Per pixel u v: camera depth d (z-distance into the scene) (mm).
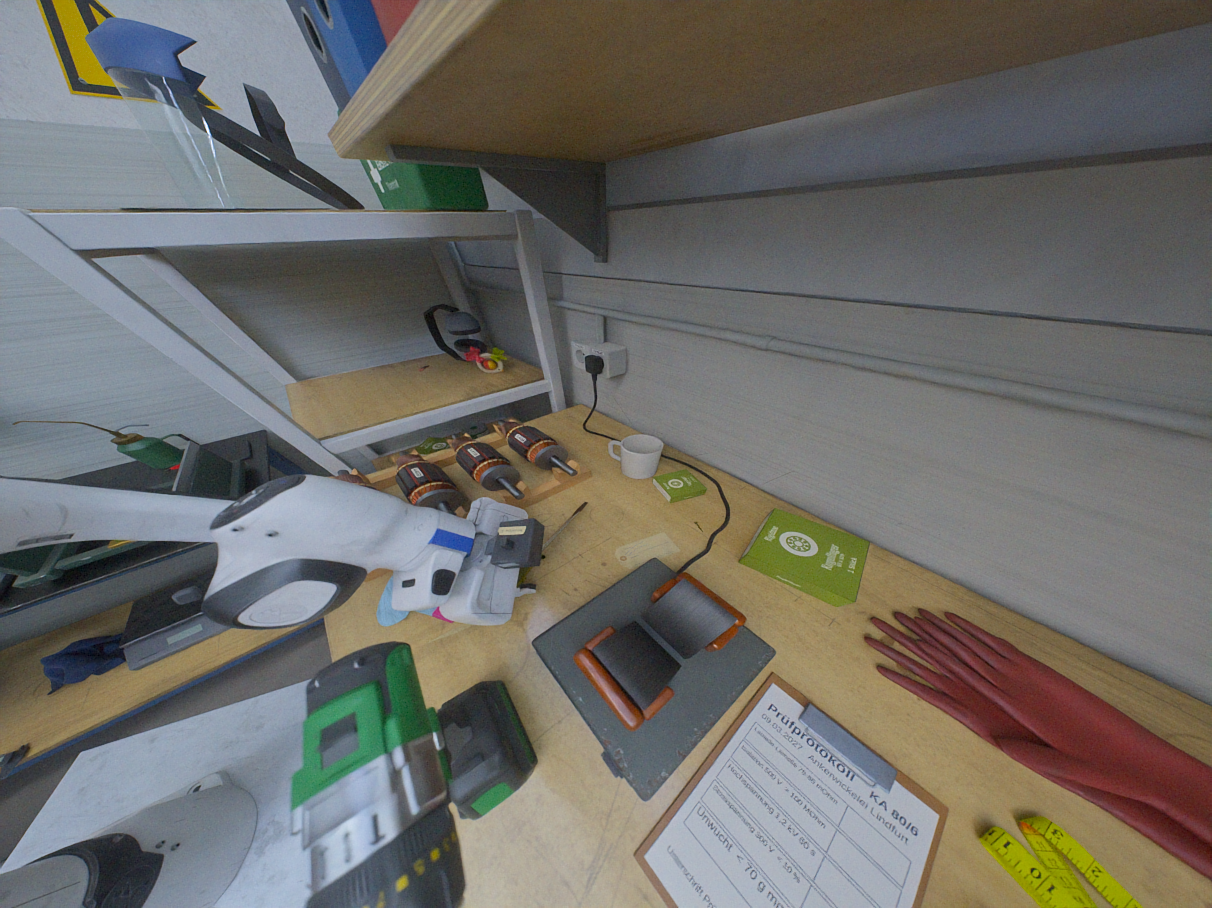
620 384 722
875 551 459
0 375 610
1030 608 386
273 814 363
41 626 938
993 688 306
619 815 259
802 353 376
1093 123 200
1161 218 195
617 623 334
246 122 578
